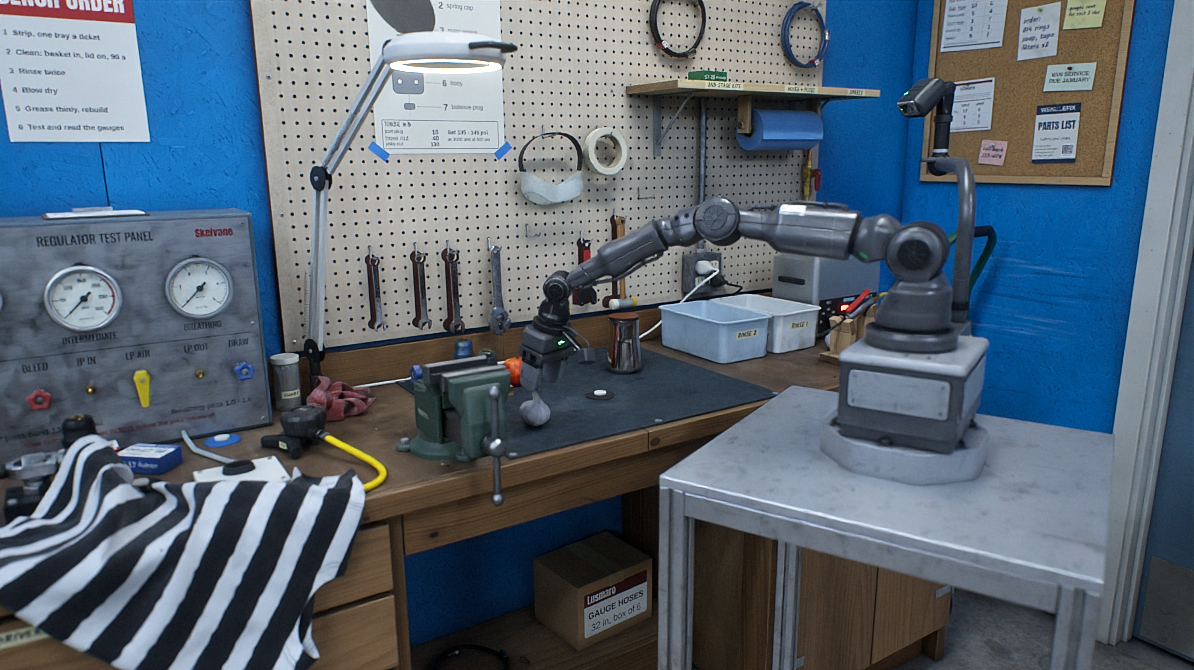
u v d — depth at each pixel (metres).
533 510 1.388
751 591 1.829
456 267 1.789
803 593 1.815
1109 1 2.088
